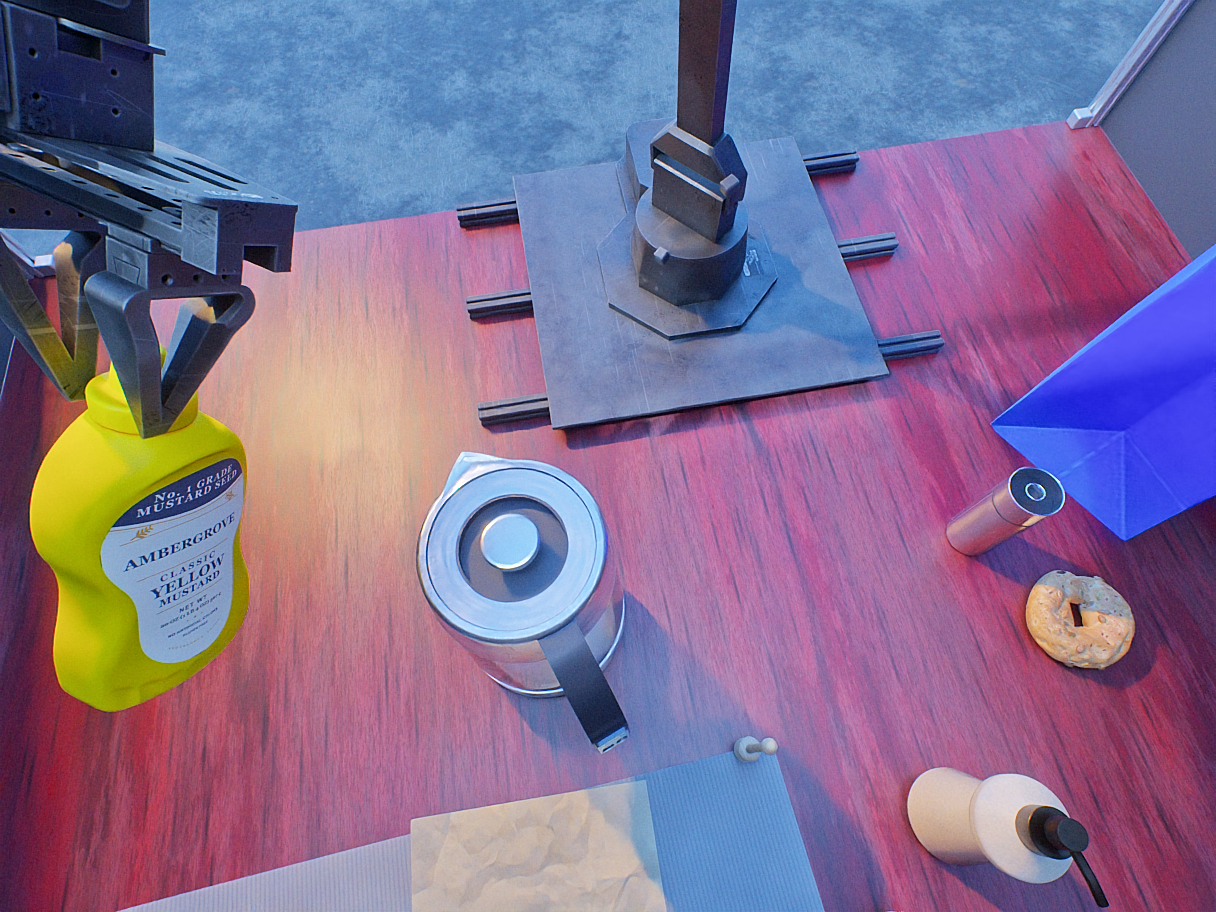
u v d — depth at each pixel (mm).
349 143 2026
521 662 439
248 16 2282
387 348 783
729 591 657
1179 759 589
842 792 582
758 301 758
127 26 221
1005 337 773
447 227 859
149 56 231
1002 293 799
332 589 665
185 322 265
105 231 281
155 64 2186
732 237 703
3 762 606
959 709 609
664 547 677
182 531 318
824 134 2005
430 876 558
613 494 702
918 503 691
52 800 592
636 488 704
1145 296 793
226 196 214
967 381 750
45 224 260
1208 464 565
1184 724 601
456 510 436
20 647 648
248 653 641
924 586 655
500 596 420
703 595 656
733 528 684
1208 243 790
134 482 284
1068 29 2174
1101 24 2180
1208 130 771
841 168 879
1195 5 765
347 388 761
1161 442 599
